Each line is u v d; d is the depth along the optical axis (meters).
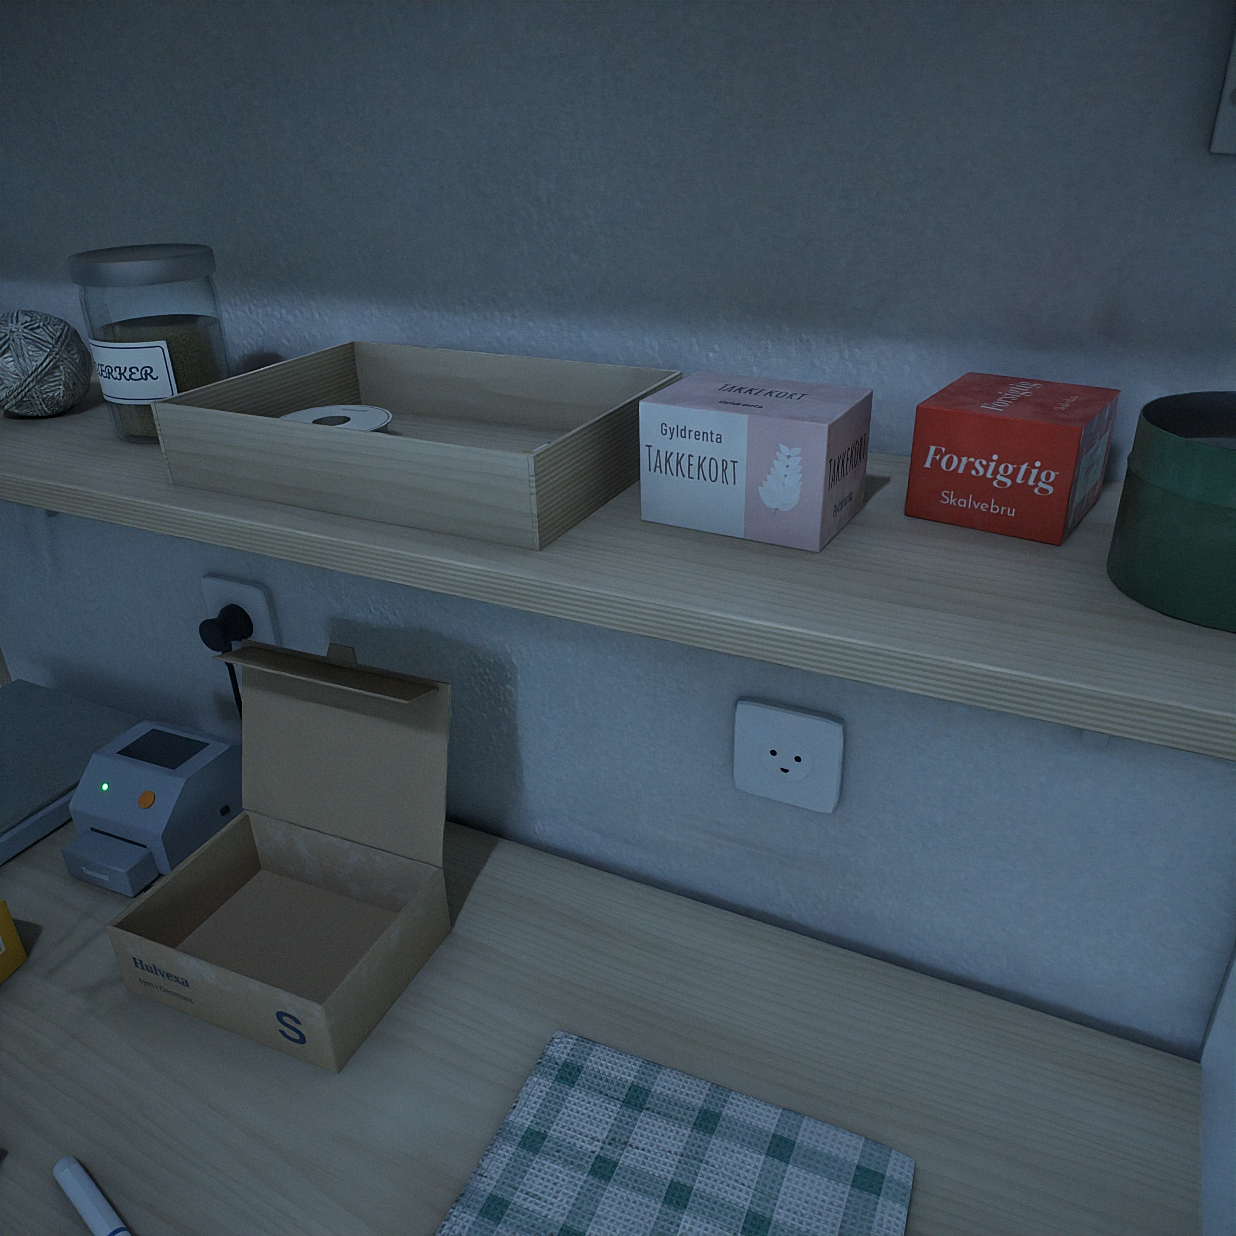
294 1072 0.716
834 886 0.804
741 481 0.506
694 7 0.580
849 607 0.449
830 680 0.727
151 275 0.642
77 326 0.927
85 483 0.623
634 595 0.465
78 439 0.707
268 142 0.749
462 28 0.647
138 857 0.876
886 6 0.538
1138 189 0.522
